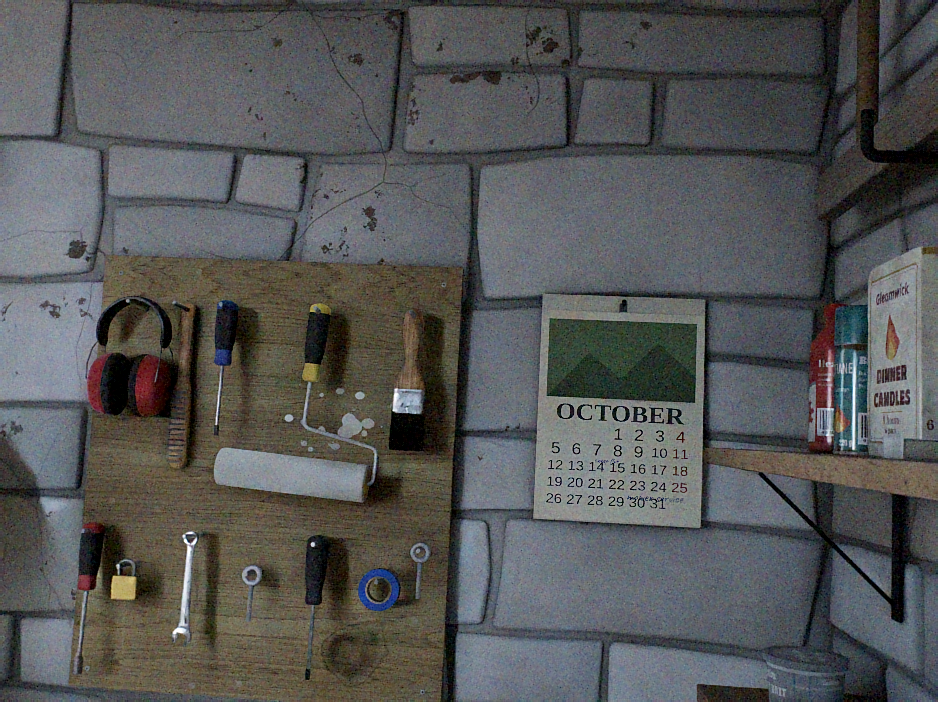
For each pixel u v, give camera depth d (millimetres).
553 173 1526
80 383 1548
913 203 1161
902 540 1153
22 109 1603
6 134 1603
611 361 1476
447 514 1460
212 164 1570
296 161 1559
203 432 1501
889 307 936
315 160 1570
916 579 1113
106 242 1582
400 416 1424
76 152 1593
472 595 1472
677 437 1456
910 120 979
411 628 1447
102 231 1585
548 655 1451
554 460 1466
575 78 1552
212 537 1483
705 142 1512
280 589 1467
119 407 1468
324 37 1580
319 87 1572
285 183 1560
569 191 1520
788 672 1103
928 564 1094
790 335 1471
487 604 1477
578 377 1477
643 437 1460
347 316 1503
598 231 1509
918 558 1112
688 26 1539
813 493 1449
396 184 1549
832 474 718
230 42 1590
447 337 1488
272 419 1495
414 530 1461
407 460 1473
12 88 1608
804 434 1456
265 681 1455
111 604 1484
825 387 1184
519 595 1465
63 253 1573
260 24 1589
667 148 1529
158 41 1602
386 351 1493
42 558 1524
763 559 1443
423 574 1453
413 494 1467
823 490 1457
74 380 1549
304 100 1571
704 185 1507
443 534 1457
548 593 1461
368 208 1547
